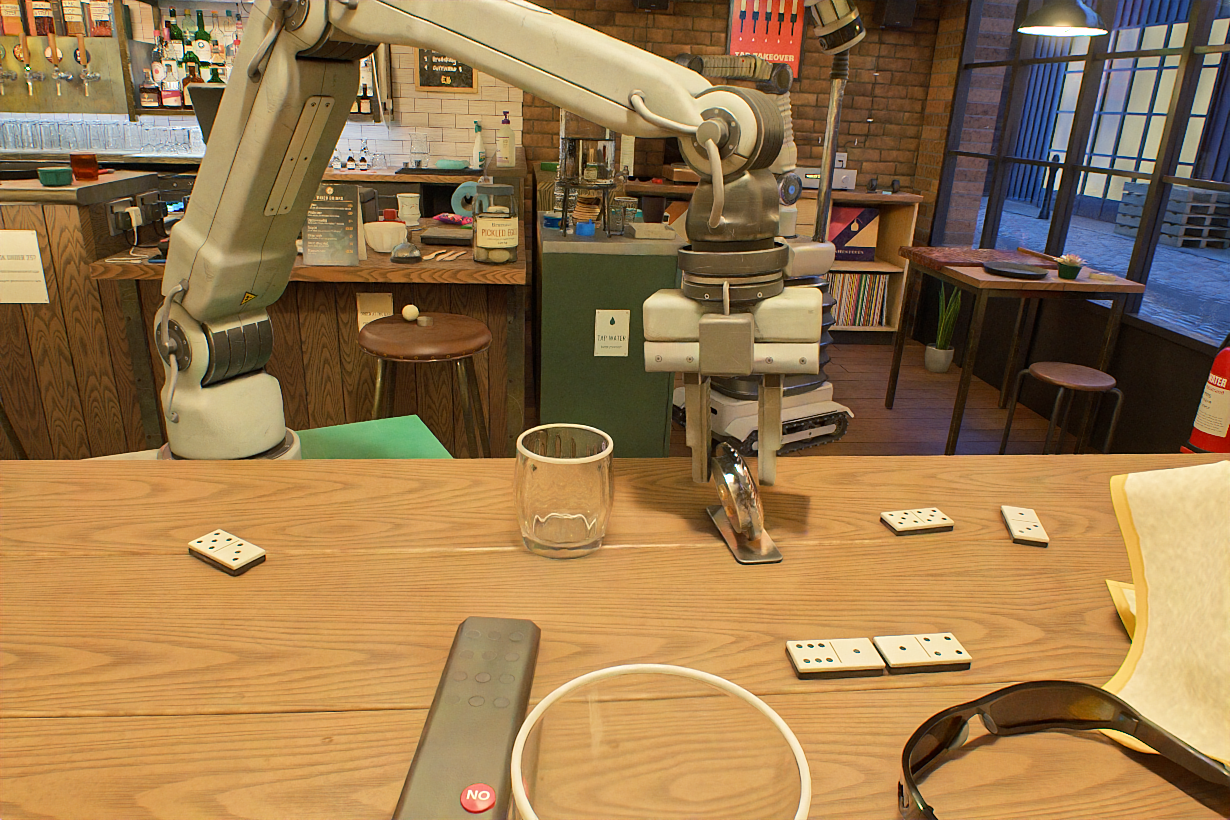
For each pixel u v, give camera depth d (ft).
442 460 2.171
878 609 1.594
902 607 1.603
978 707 1.217
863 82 15.619
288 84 1.951
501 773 1.095
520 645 1.354
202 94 8.117
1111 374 10.962
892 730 1.275
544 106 15.163
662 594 1.615
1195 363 9.534
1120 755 1.234
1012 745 1.250
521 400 8.412
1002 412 12.589
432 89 14.778
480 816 1.020
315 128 2.124
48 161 13.096
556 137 15.376
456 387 8.309
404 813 1.019
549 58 1.619
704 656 1.435
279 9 1.861
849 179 14.798
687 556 1.757
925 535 1.888
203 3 13.801
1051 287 9.819
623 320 8.195
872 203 16.472
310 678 1.332
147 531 1.751
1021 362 12.918
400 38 1.755
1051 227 12.140
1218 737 1.181
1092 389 9.168
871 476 2.191
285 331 7.905
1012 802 1.142
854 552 1.802
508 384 8.333
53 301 7.551
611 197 10.398
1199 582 1.288
